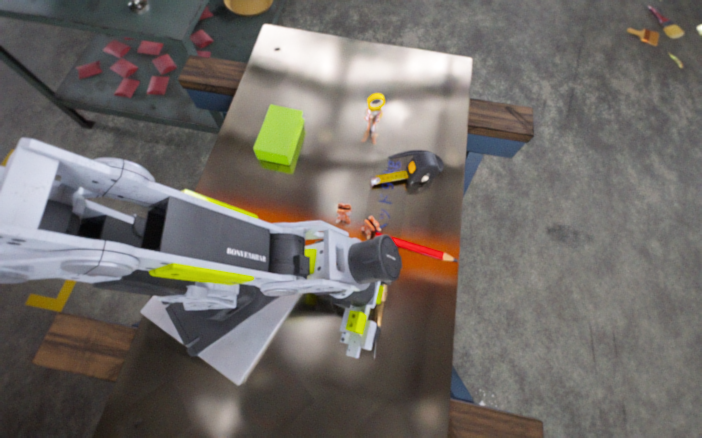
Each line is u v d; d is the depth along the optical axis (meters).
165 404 0.533
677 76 1.725
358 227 0.660
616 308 1.255
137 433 0.517
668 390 1.152
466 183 0.971
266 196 0.679
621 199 1.435
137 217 0.324
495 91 1.646
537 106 1.618
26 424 1.054
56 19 0.884
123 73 1.352
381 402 0.544
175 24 0.890
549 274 1.297
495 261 1.310
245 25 1.504
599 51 1.776
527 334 1.208
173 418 0.526
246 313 0.566
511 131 0.790
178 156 1.445
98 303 1.201
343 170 0.709
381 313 0.581
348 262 0.406
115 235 0.301
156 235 0.284
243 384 0.547
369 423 0.532
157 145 1.463
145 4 0.901
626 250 1.346
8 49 1.647
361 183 0.698
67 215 0.243
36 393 1.087
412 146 0.738
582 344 1.201
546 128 1.568
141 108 1.310
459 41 1.771
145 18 0.895
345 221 0.664
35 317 1.176
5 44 1.659
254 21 1.516
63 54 1.646
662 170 1.499
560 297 1.264
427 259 0.639
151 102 1.323
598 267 1.314
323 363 0.563
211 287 0.414
